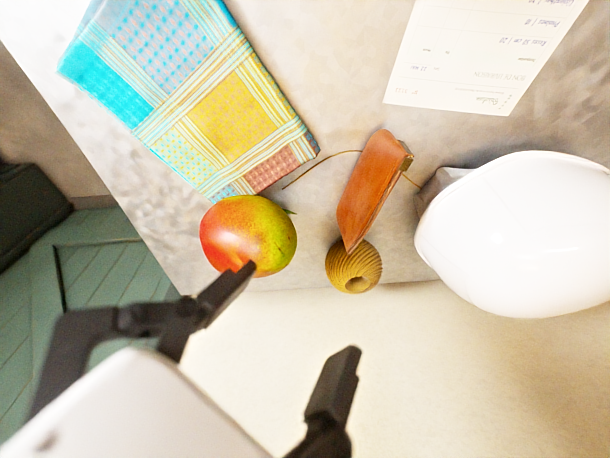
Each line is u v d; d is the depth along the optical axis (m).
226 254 0.271
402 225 0.397
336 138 0.305
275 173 0.319
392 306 0.482
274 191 0.356
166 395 0.087
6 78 1.016
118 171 0.336
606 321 0.424
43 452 0.070
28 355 0.783
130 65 0.244
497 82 0.265
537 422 0.338
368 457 0.327
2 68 0.995
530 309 0.261
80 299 0.927
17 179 1.171
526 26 0.236
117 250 1.116
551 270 0.229
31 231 1.206
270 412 0.374
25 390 0.706
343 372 0.126
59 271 1.053
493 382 0.374
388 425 0.348
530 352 0.399
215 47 0.233
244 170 0.319
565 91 0.273
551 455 0.315
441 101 0.277
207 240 0.281
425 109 0.283
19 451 0.068
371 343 0.434
